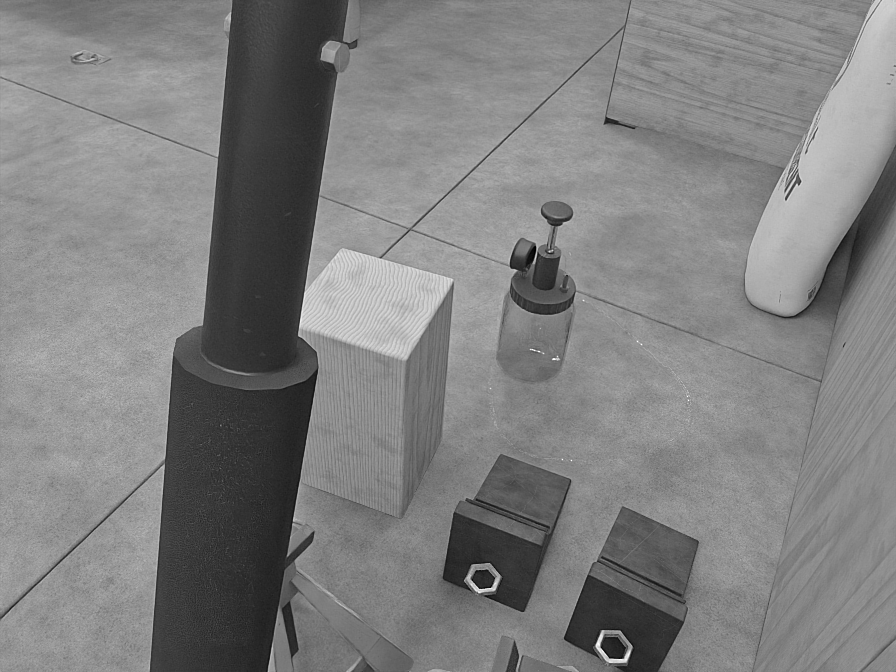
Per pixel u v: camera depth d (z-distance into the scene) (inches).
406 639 31.90
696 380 44.38
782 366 45.77
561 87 72.90
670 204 58.48
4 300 45.95
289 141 8.17
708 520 37.21
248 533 10.14
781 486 39.01
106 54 72.35
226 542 10.06
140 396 40.95
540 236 54.28
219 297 8.99
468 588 33.58
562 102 70.51
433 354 32.64
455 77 73.16
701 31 58.99
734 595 34.30
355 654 31.30
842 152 40.92
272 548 10.62
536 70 75.48
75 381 41.47
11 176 55.96
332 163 60.01
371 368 29.73
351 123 65.08
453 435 40.23
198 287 47.91
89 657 30.58
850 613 21.95
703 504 37.89
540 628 32.60
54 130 61.25
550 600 33.59
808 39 55.71
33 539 34.30
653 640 29.54
